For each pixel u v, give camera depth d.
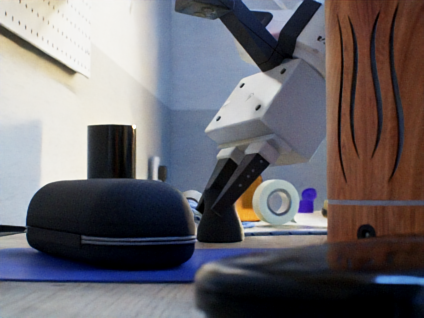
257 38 0.720
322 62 0.725
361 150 0.410
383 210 0.401
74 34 1.152
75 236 0.469
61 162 1.168
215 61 2.673
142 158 2.006
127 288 0.387
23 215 0.971
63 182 0.544
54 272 0.440
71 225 0.478
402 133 0.403
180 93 2.677
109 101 1.555
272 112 0.670
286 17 0.742
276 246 0.649
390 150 0.400
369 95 0.406
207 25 2.677
